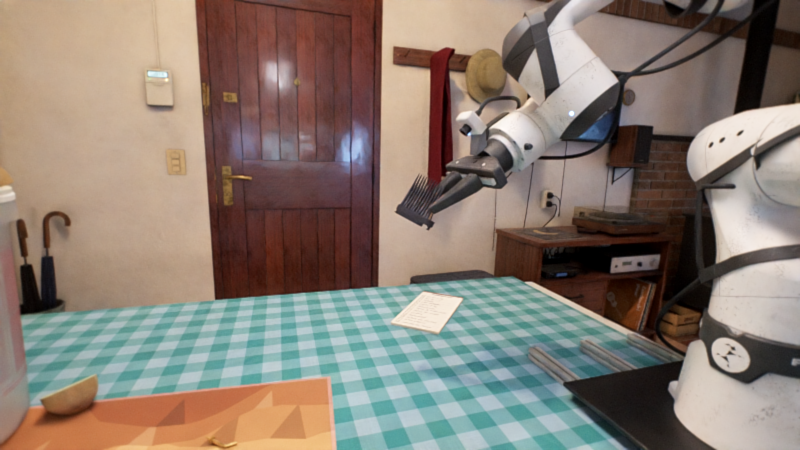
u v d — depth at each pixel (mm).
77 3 1610
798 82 3120
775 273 389
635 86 2608
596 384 552
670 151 2753
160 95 1734
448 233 2363
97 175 1742
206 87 1808
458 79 2201
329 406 523
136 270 1862
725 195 441
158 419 489
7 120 1608
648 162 2507
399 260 2292
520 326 802
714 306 450
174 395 538
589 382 557
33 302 1589
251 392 549
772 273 391
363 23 1983
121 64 1695
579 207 2647
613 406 503
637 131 2426
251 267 2041
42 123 1647
